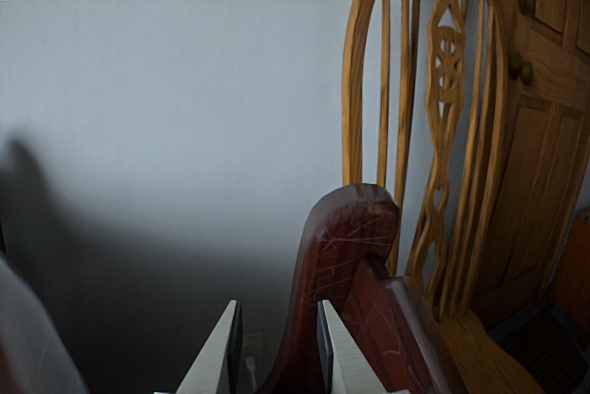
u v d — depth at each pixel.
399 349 0.230
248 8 0.503
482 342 0.706
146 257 0.611
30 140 0.437
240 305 0.135
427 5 0.601
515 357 1.208
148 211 0.578
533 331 1.315
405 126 0.528
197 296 0.689
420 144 0.733
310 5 0.534
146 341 0.690
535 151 0.943
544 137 0.950
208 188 0.604
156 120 0.521
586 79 0.930
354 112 0.466
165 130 0.534
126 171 0.534
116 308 0.630
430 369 0.197
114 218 0.557
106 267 0.587
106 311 0.624
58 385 0.189
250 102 0.569
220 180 0.606
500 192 0.945
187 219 0.612
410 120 0.581
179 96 0.521
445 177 0.604
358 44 0.443
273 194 0.656
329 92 0.611
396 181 0.558
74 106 0.454
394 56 0.624
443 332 0.727
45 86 0.419
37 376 0.184
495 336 1.317
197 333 0.729
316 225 0.309
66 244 0.535
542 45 0.764
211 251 0.658
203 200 0.609
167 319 0.686
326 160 0.666
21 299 0.234
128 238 0.582
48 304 0.563
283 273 0.742
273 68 0.558
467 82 0.712
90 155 0.497
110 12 0.424
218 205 0.624
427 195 0.598
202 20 0.486
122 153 0.519
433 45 0.516
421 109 0.696
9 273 0.254
